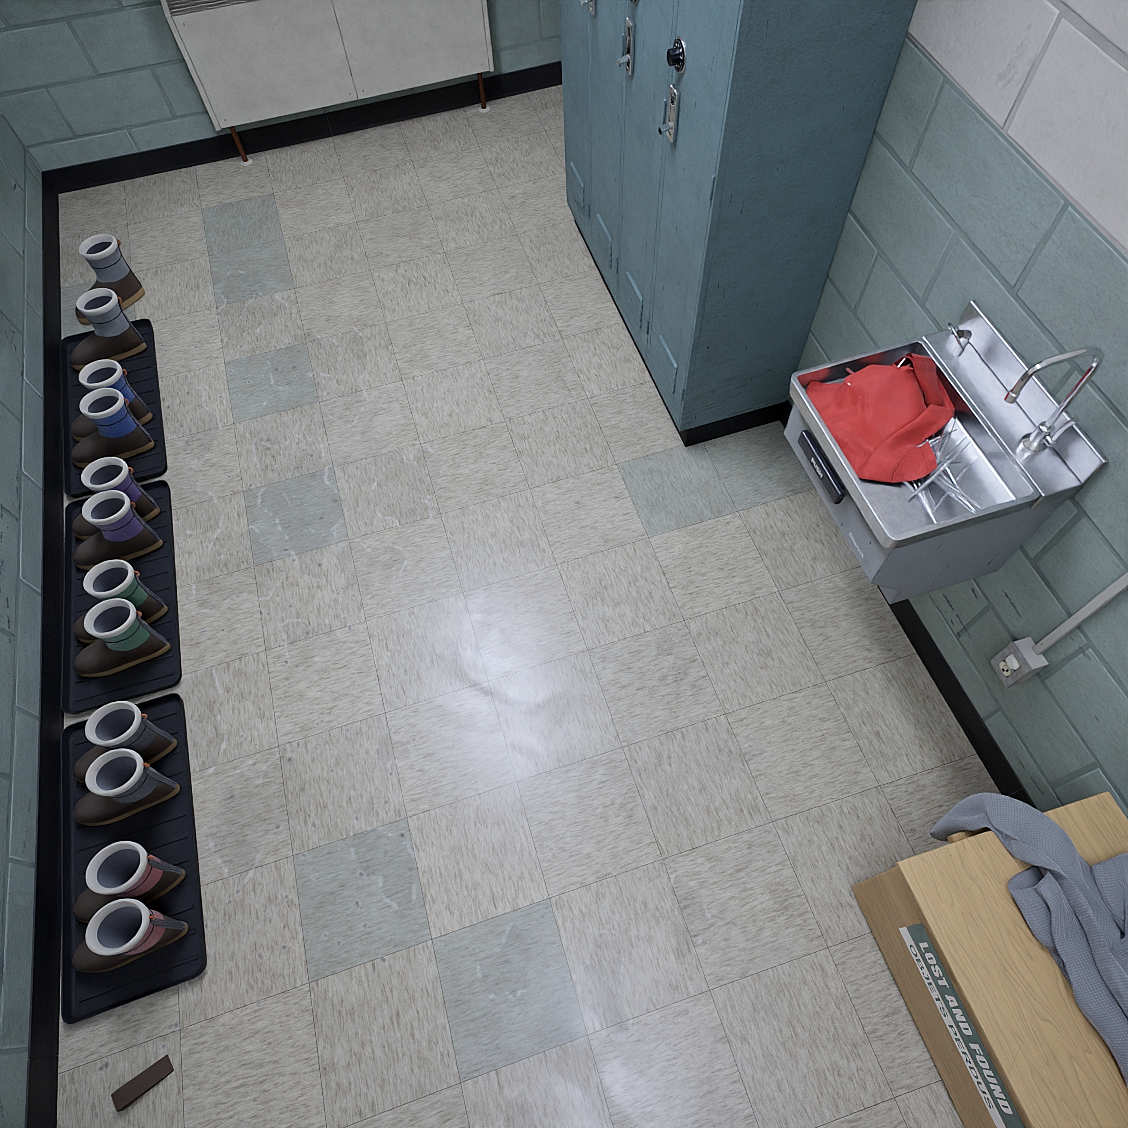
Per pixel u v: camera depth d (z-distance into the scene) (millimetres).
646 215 2285
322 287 3096
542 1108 1774
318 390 2838
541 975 1899
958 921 1509
